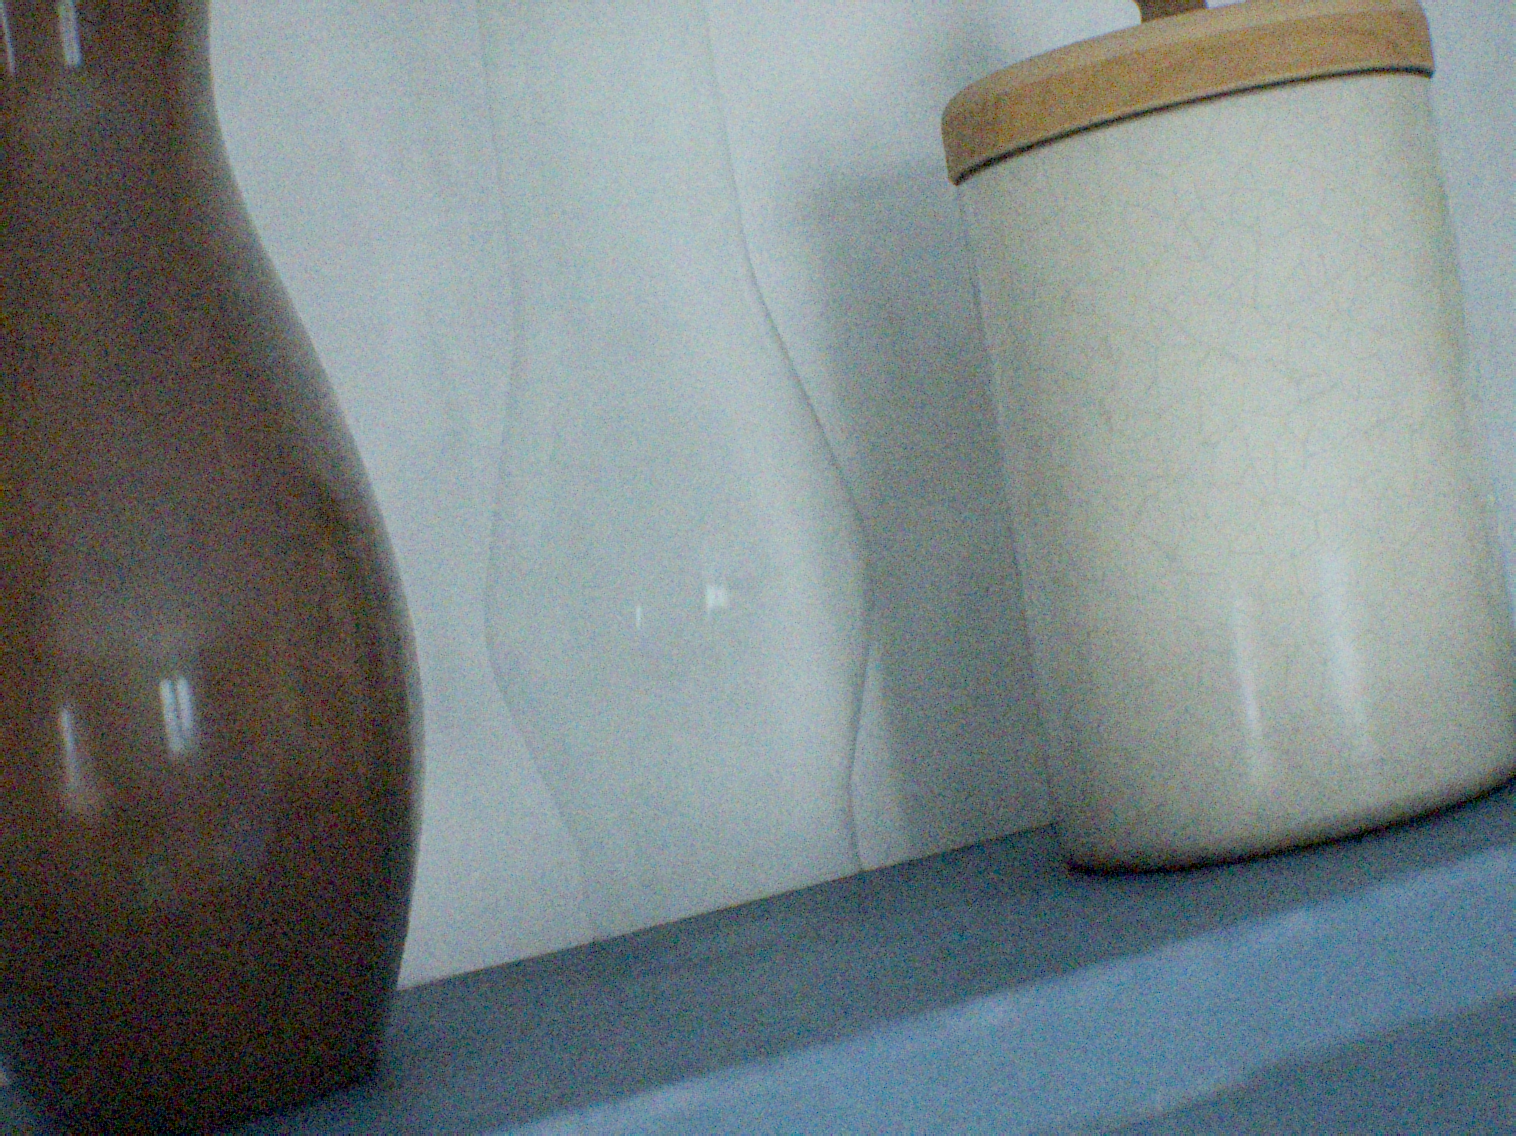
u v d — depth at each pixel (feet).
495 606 1.678
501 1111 1.182
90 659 1.225
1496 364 1.870
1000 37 1.778
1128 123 1.400
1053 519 1.461
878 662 1.742
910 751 1.746
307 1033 1.289
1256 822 1.399
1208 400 1.394
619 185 1.706
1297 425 1.389
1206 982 1.228
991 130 1.454
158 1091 1.267
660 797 1.702
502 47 1.689
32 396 1.249
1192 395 1.397
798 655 1.728
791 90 1.738
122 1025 1.254
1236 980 1.232
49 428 1.244
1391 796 1.393
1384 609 1.394
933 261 1.760
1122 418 1.416
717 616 1.715
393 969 1.347
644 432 1.706
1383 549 1.395
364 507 1.333
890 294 1.752
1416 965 1.257
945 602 1.755
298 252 1.652
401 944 1.354
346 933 1.294
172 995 1.250
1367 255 1.400
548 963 1.619
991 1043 1.200
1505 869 1.273
